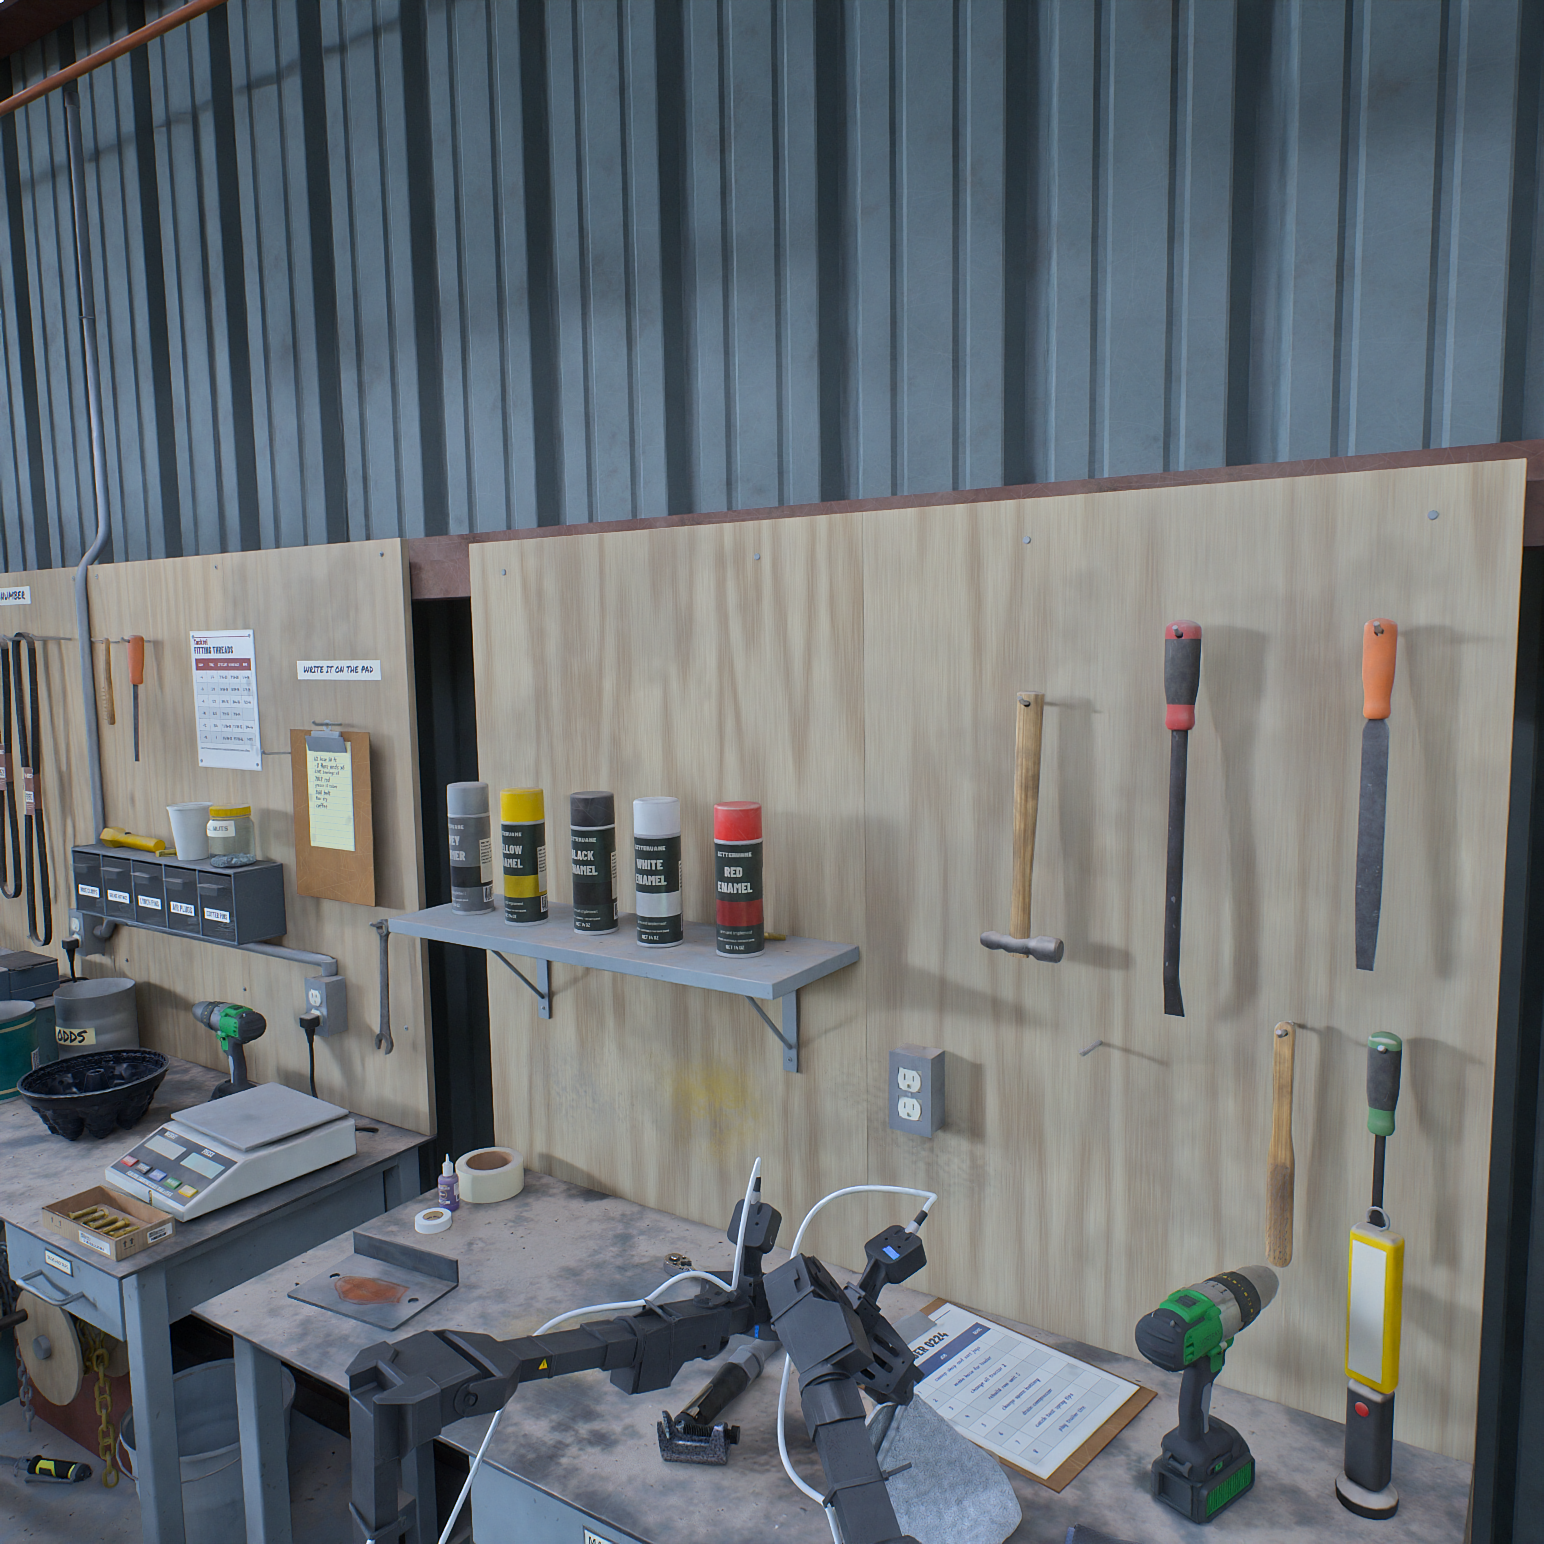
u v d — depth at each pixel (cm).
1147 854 145.1
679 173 202.1
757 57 188.5
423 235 235.1
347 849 223.1
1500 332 139.0
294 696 232.7
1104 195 162.2
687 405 206.4
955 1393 145.1
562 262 214.1
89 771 272.8
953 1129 163.4
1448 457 142.7
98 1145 222.9
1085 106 161.9
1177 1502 125.1
